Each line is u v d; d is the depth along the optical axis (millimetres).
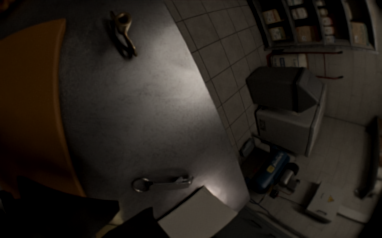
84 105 106
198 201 205
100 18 96
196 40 1078
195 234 238
